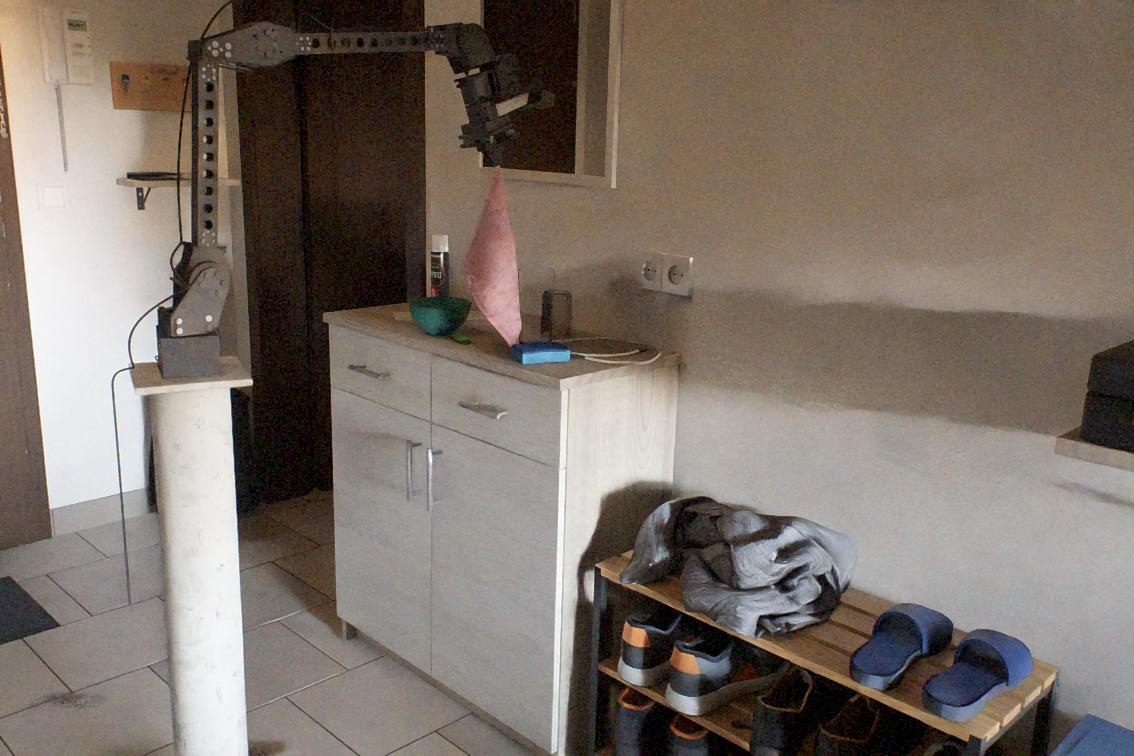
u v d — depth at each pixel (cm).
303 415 355.1
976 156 162.9
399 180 348.5
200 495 170.2
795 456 196.0
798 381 192.9
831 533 181.2
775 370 196.2
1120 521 156.0
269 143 326.7
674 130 204.7
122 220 318.2
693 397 211.7
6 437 303.8
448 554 222.1
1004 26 157.0
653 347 214.4
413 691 241.1
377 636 248.5
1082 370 156.5
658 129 207.6
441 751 218.8
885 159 173.8
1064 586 163.5
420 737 223.7
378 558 242.8
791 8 182.2
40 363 309.5
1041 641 167.6
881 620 172.1
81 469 324.3
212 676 178.6
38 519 316.6
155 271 328.5
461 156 252.9
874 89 173.4
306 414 357.6
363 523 245.2
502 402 201.1
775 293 193.6
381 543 240.8
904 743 173.3
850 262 181.4
